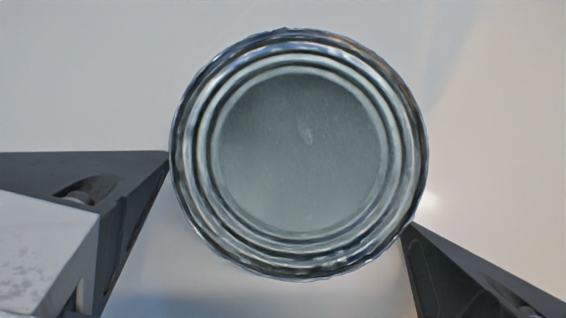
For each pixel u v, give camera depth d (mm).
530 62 165
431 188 153
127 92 156
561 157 158
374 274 146
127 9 163
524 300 93
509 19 169
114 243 83
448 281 106
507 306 85
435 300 111
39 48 158
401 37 165
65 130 152
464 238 150
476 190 154
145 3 164
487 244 150
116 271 91
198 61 160
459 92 161
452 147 157
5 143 150
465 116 160
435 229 150
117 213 78
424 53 164
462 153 156
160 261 144
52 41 159
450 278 106
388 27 166
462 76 163
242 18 164
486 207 153
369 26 166
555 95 163
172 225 147
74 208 63
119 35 160
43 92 155
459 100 161
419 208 152
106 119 153
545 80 164
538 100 162
